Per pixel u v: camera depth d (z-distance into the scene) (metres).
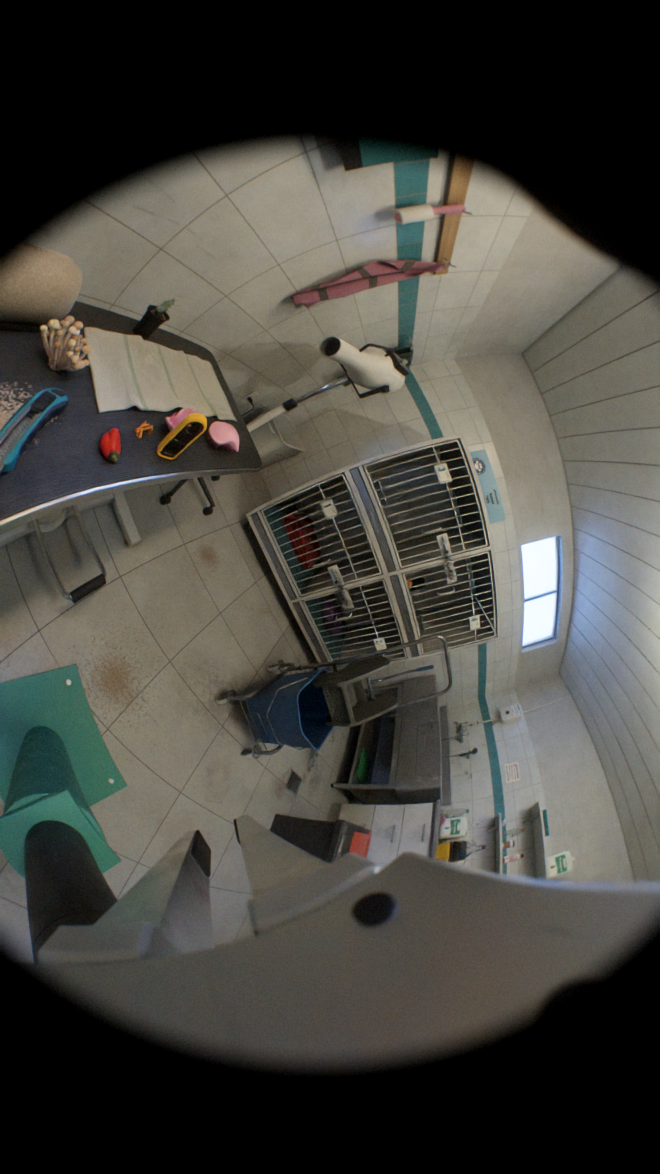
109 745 0.502
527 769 1.297
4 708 0.198
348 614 2.263
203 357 0.426
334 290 0.308
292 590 1.574
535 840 0.674
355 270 0.231
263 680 1.368
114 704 0.580
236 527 1.452
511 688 2.179
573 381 0.427
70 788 0.142
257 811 0.960
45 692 0.349
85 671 0.514
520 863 0.602
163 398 0.306
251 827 0.073
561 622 1.656
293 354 0.759
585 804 0.613
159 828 0.497
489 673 2.175
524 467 1.221
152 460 0.303
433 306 0.408
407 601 1.402
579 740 1.117
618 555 0.726
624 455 0.377
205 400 0.428
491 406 1.075
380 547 1.291
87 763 0.392
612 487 0.593
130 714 0.625
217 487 1.335
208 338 0.438
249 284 0.237
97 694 0.532
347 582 1.449
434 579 1.883
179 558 1.012
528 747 1.473
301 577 1.694
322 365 0.943
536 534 1.431
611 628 0.903
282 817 1.021
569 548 1.339
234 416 0.549
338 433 1.549
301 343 0.677
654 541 0.360
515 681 2.133
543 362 0.543
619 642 0.800
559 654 1.802
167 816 0.557
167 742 0.721
